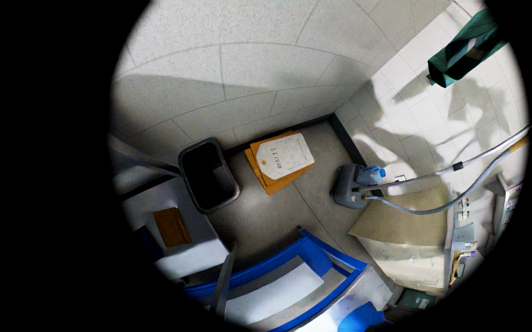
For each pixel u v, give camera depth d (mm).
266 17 163
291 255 433
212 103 276
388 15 267
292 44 273
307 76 458
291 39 255
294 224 713
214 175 593
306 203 842
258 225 593
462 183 434
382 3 208
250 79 305
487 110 239
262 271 306
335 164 1160
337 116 1267
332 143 1267
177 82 139
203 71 177
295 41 268
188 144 321
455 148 483
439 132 569
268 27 189
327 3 183
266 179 596
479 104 284
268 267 336
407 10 243
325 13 213
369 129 1030
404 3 206
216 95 265
